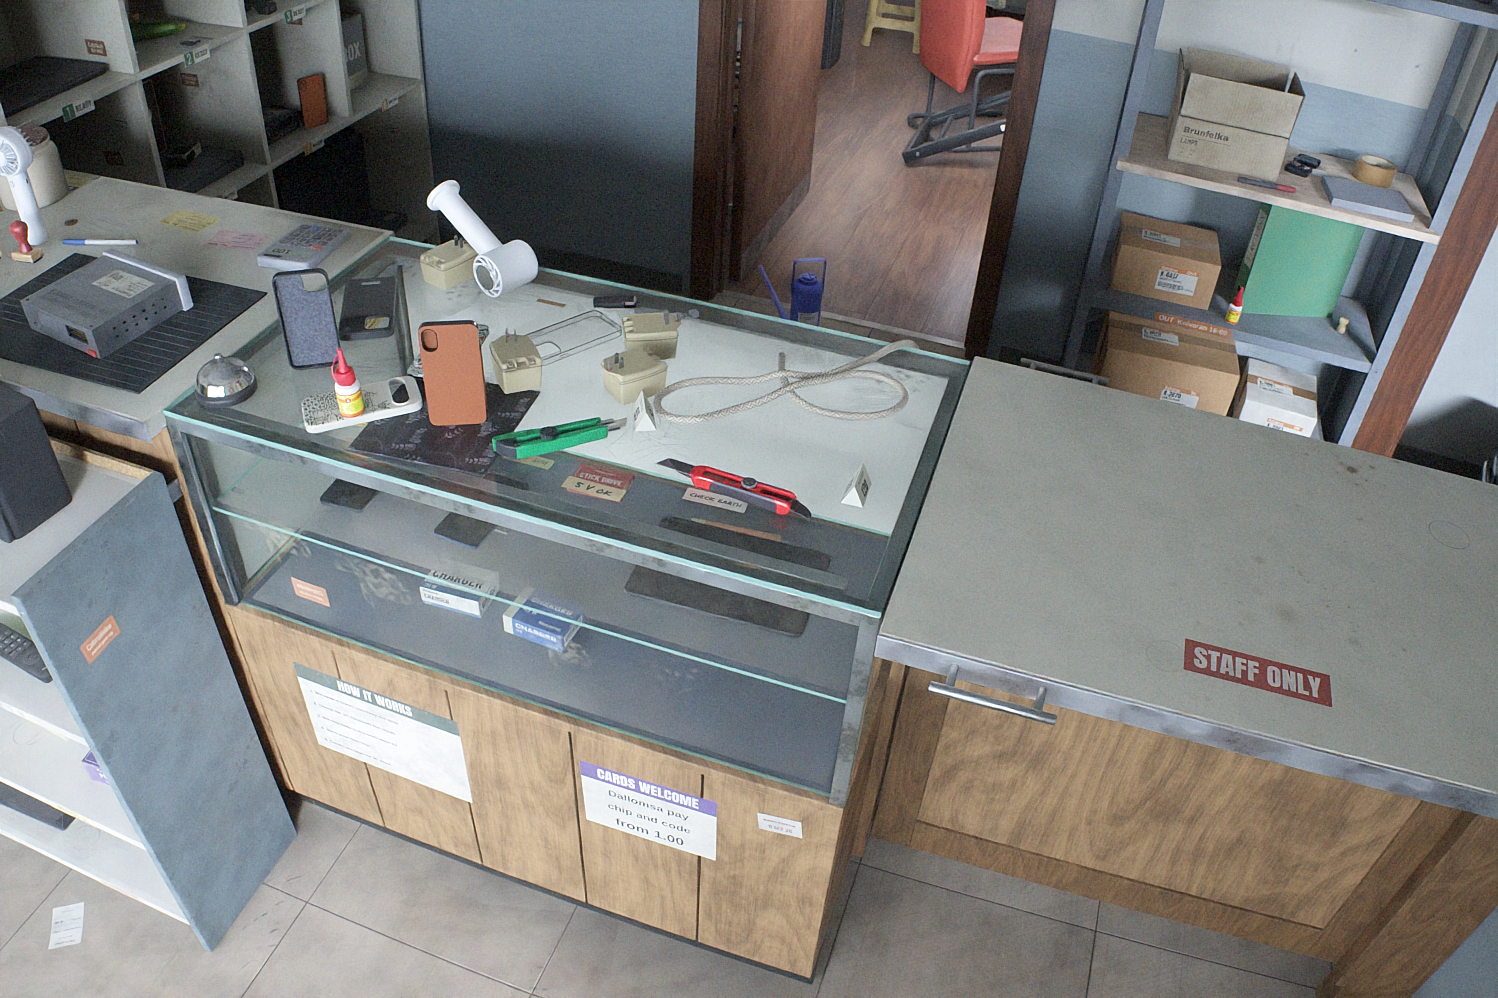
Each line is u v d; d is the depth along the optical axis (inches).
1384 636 48.61
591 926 74.74
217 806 67.86
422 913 74.32
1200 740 44.80
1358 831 62.13
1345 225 103.98
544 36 128.26
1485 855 57.77
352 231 72.90
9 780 64.59
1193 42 106.34
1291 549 53.12
